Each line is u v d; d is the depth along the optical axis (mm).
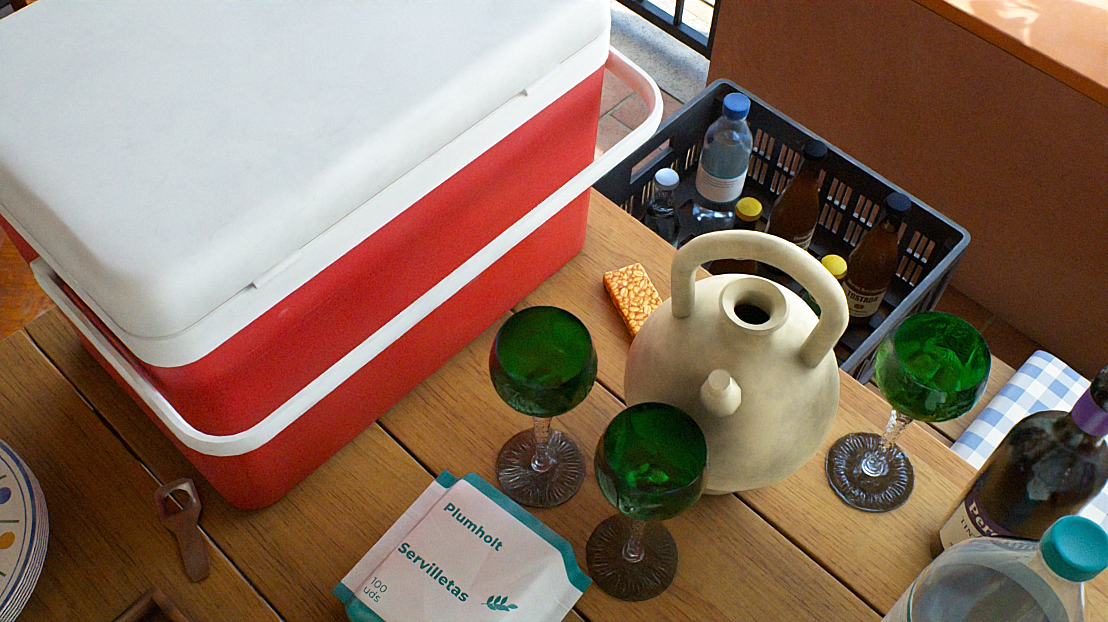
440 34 805
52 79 773
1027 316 1946
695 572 933
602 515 962
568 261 1124
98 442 997
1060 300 1868
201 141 740
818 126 2037
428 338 986
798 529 957
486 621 842
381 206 793
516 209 959
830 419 860
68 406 1018
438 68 784
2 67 779
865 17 1801
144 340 710
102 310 723
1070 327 1889
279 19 812
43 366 1042
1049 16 1651
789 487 980
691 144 1511
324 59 788
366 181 763
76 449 992
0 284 1928
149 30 803
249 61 786
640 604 916
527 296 1098
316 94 767
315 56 790
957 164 1850
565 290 1103
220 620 904
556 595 887
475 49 796
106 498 965
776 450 832
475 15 817
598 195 1176
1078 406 730
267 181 721
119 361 756
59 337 1062
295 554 938
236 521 954
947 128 1818
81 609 907
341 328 859
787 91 2040
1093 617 915
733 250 755
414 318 803
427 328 972
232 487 916
